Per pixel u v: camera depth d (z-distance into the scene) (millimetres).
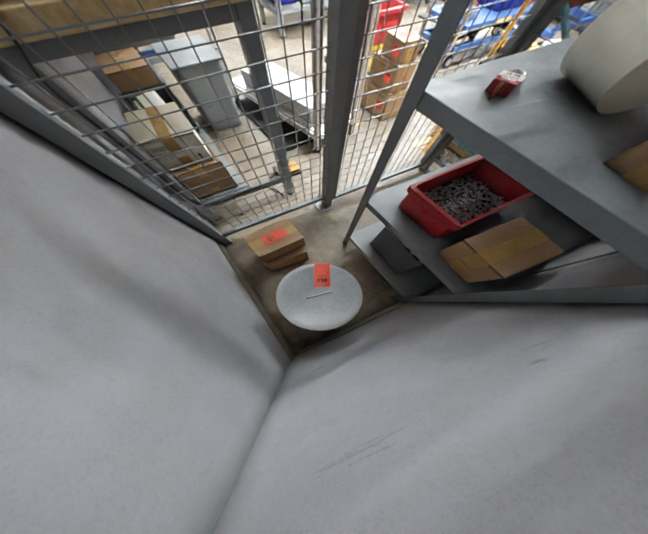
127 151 632
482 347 324
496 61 337
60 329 215
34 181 309
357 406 318
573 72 286
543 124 279
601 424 156
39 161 344
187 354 351
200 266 653
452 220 493
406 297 883
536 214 637
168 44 1134
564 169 249
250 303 862
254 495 237
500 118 284
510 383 231
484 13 1541
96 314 258
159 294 389
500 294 429
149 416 234
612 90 252
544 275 507
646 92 257
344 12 396
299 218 1201
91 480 166
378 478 191
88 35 407
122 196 511
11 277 207
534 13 603
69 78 735
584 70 271
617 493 119
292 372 656
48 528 136
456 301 582
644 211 226
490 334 351
